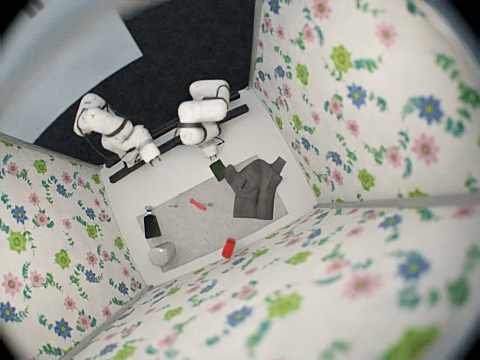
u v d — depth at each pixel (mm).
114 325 487
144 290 858
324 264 378
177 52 2008
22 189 386
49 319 286
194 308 458
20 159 398
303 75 550
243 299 405
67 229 567
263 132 1027
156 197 985
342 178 651
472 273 91
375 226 391
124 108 1921
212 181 996
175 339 316
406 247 240
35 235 391
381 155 408
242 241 968
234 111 1003
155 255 803
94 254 666
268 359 185
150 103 1926
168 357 252
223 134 1023
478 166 147
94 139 1881
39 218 436
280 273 455
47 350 207
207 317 380
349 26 272
